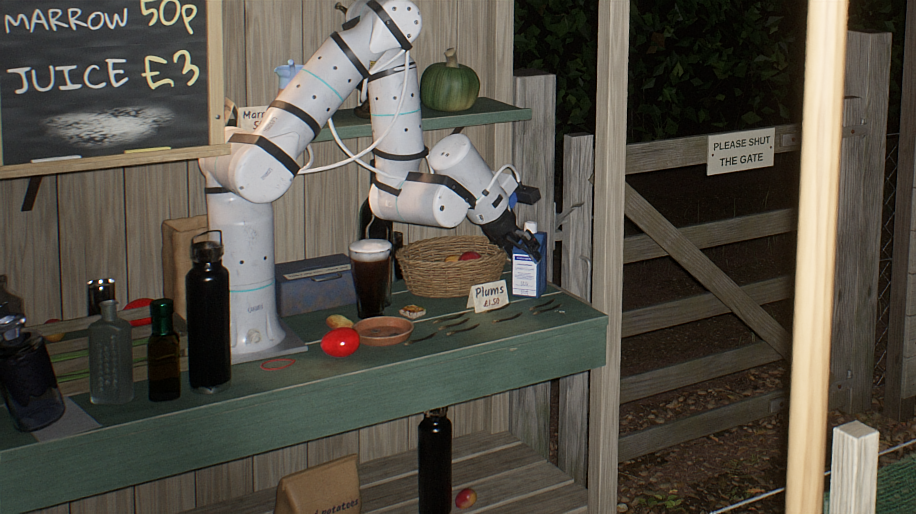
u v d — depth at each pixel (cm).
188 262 254.6
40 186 252.8
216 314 223.9
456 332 259.8
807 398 121.5
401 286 288.3
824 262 119.7
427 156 264.6
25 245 252.5
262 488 290.5
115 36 204.4
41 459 206.2
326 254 292.6
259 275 244.0
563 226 341.7
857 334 421.8
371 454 306.6
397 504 284.4
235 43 273.1
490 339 256.9
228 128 246.8
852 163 403.3
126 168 262.6
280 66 276.7
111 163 202.5
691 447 398.9
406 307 271.2
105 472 212.8
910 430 414.1
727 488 372.6
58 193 255.2
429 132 304.8
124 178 263.3
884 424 423.4
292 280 265.7
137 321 255.6
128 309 248.0
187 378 232.4
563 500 288.3
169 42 209.7
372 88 258.4
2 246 250.0
